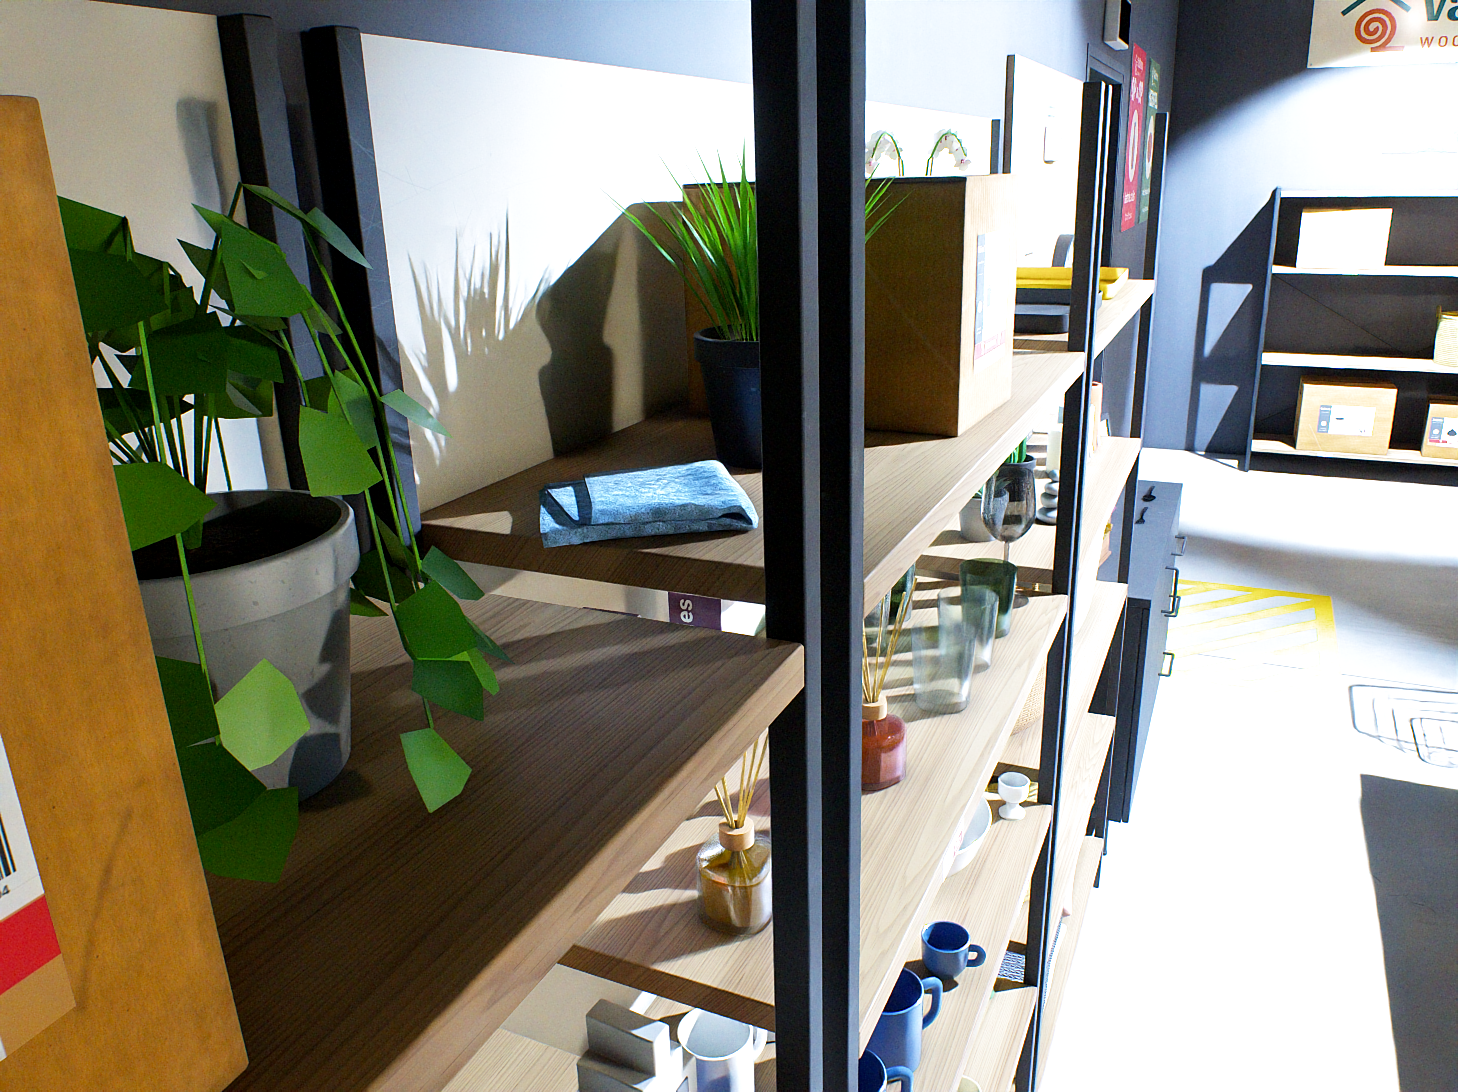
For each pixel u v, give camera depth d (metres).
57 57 0.561
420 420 0.466
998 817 1.700
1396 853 3.001
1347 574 5.036
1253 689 3.973
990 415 1.133
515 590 0.989
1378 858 2.983
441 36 0.832
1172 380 7.185
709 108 1.223
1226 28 6.442
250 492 0.507
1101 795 2.823
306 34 0.716
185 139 0.636
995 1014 1.787
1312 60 6.302
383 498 0.809
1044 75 2.865
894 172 1.849
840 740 0.702
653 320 1.162
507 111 0.903
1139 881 2.932
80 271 0.349
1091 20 3.606
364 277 0.753
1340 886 2.875
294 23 0.706
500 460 0.948
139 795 0.275
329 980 0.355
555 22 0.961
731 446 0.958
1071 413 1.533
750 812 1.090
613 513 0.757
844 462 0.642
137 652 0.270
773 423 0.571
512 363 0.948
